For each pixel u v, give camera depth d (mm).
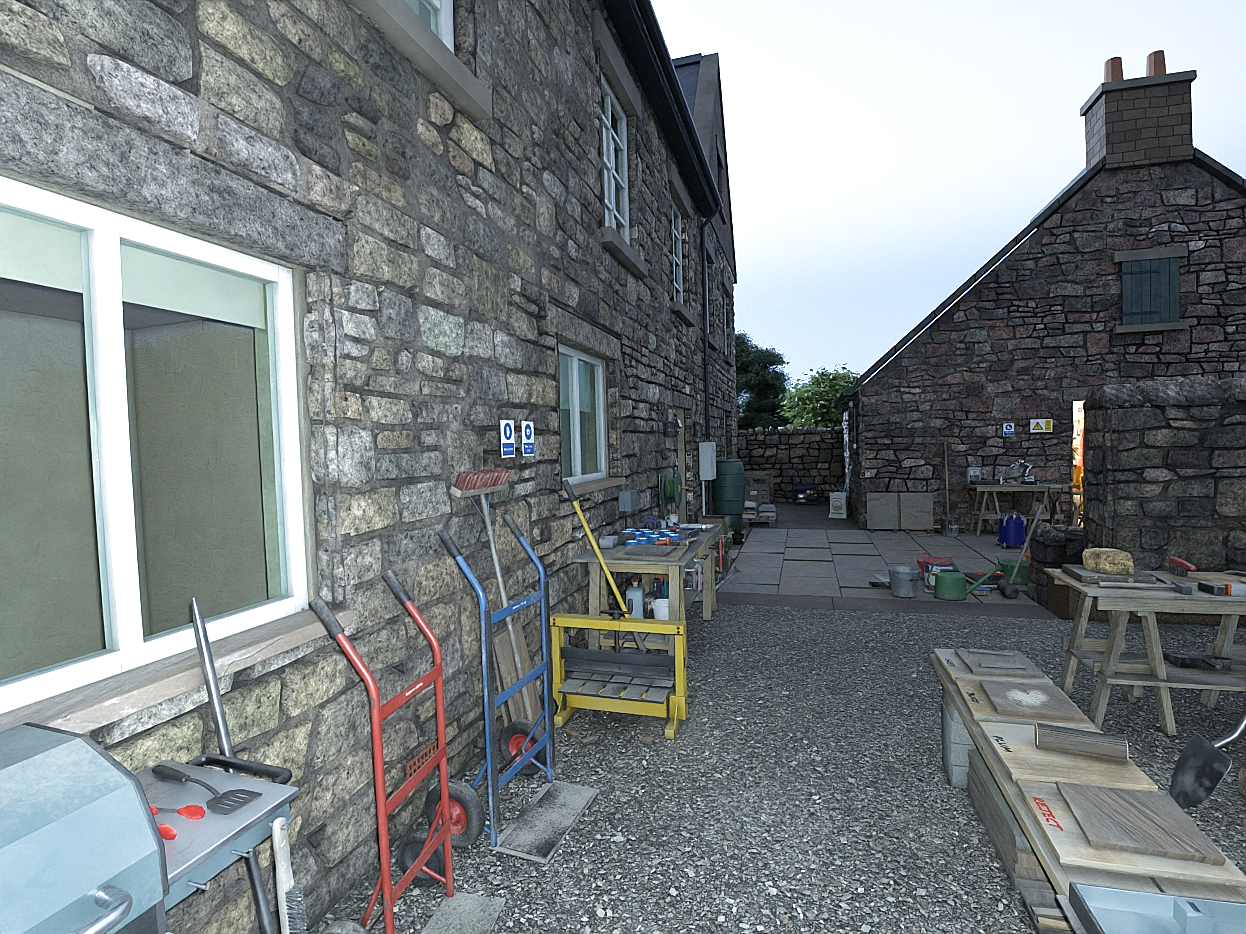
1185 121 8237
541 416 3726
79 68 1326
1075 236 8795
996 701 2308
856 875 2073
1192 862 1410
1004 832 2072
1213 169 8221
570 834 2361
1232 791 2427
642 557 3858
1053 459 9045
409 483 2483
